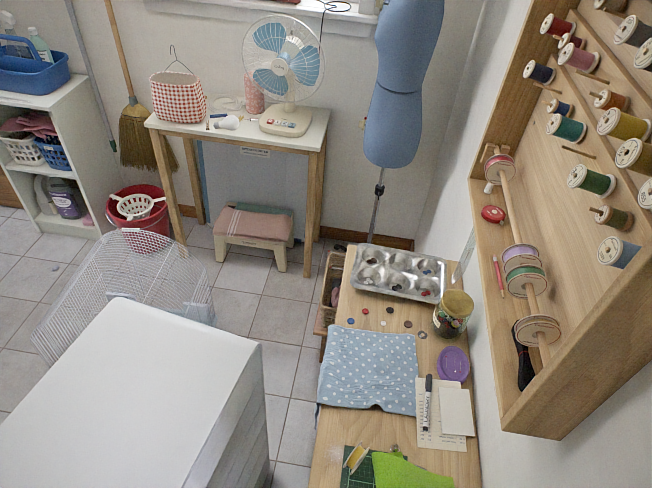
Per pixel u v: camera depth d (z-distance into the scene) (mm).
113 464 789
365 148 1679
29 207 2267
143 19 1810
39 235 2368
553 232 731
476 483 884
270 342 2000
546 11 783
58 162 2036
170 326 1002
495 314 758
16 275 2166
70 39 1917
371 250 1307
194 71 1936
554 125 648
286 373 1896
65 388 882
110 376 907
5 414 1690
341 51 1784
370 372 1036
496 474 829
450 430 945
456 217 1493
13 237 2345
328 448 911
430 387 988
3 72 1770
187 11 1750
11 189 2395
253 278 2262
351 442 923
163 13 1782
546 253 745
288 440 1696
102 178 2239
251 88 1784
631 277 391
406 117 1534
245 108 1898
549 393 539
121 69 1980
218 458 941
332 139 2072
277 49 1578
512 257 711
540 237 779
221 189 2321
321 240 2497
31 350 1887
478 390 1002
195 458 806
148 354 948
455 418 960
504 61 1203
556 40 813
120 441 818
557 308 678
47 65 1848
